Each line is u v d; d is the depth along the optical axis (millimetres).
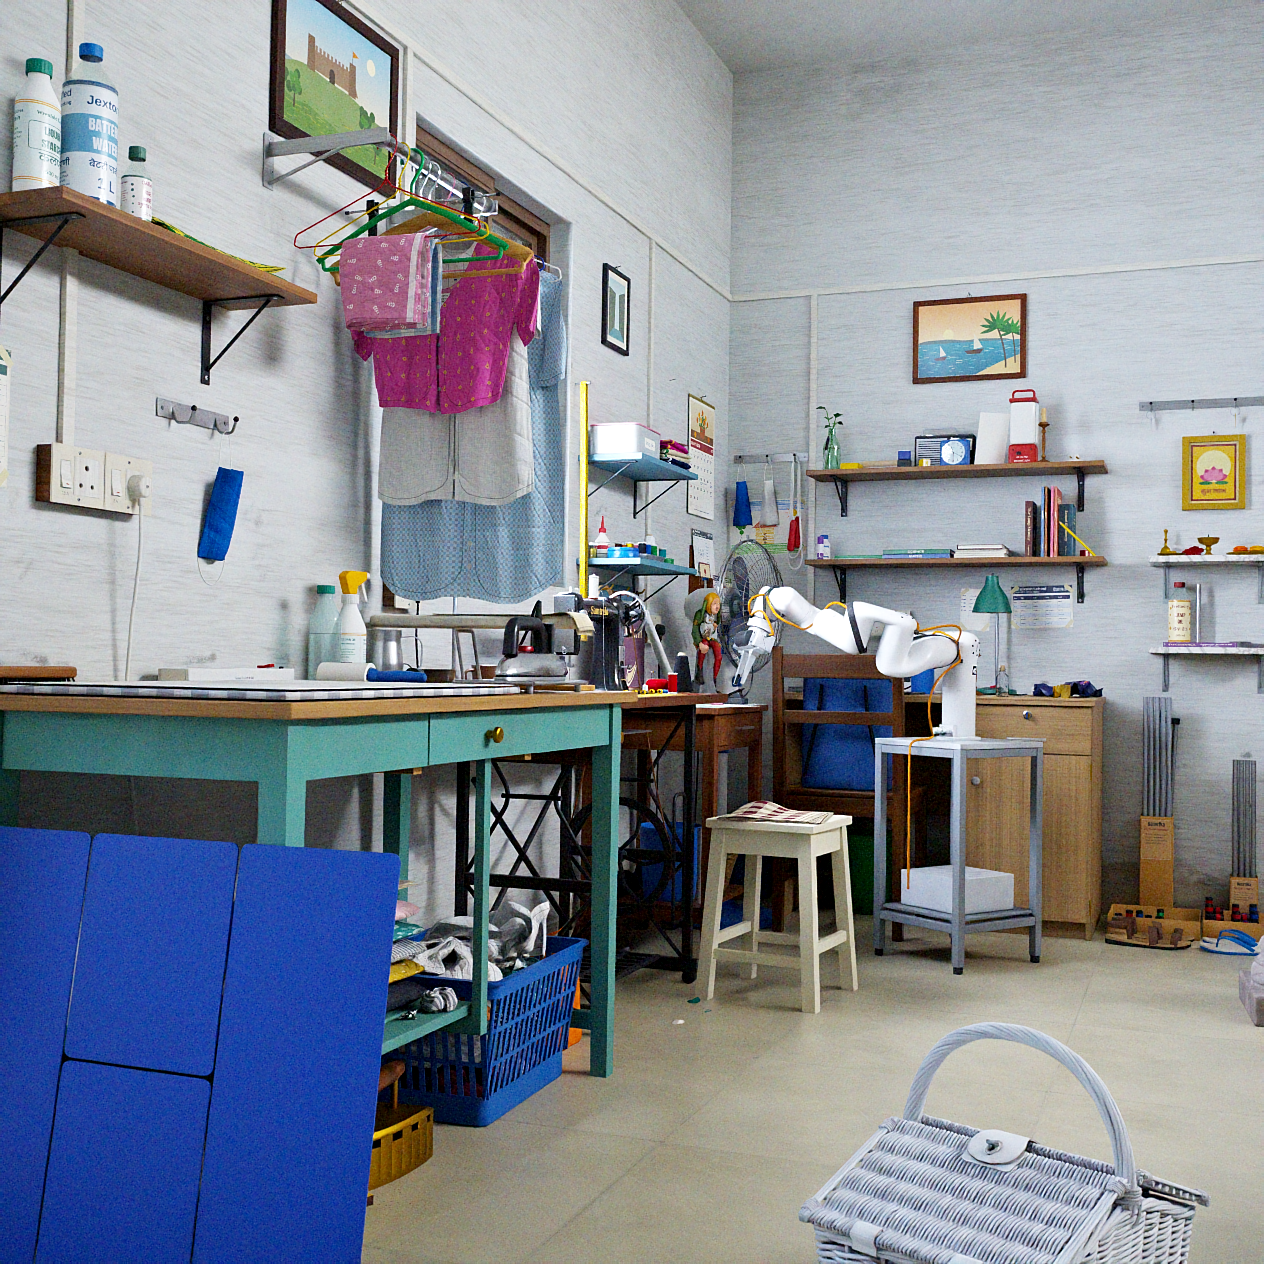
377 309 2749
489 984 2593
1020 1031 1795
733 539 5574
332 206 3055
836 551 5430
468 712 2406
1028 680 5169
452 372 2973
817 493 5463
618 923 4551
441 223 2923
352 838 3140
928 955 4288
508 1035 2861
